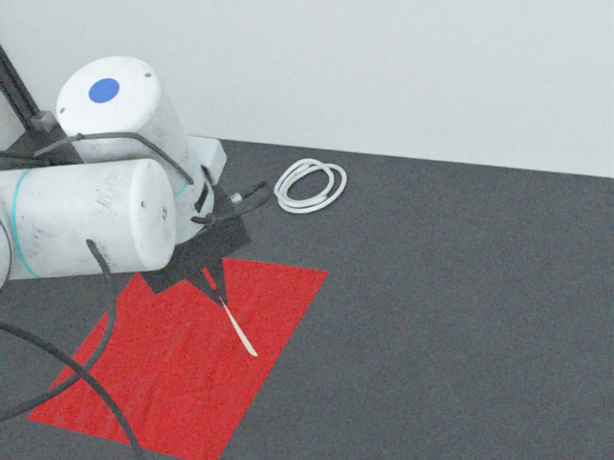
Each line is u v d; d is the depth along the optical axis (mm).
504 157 1614
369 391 1358
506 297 1408
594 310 1339
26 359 1650
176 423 1428
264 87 1798
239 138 1948
